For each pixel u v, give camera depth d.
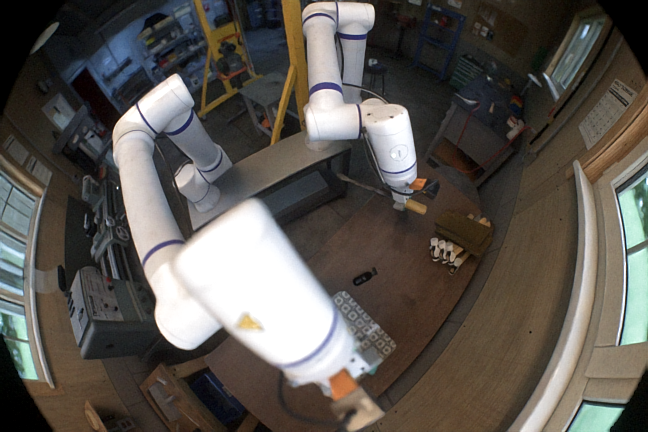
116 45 1.576
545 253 0.370
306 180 1.678
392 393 0.552
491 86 1.453
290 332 0.139
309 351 0.150
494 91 1.415
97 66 1.481
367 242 0.826
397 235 0.835
